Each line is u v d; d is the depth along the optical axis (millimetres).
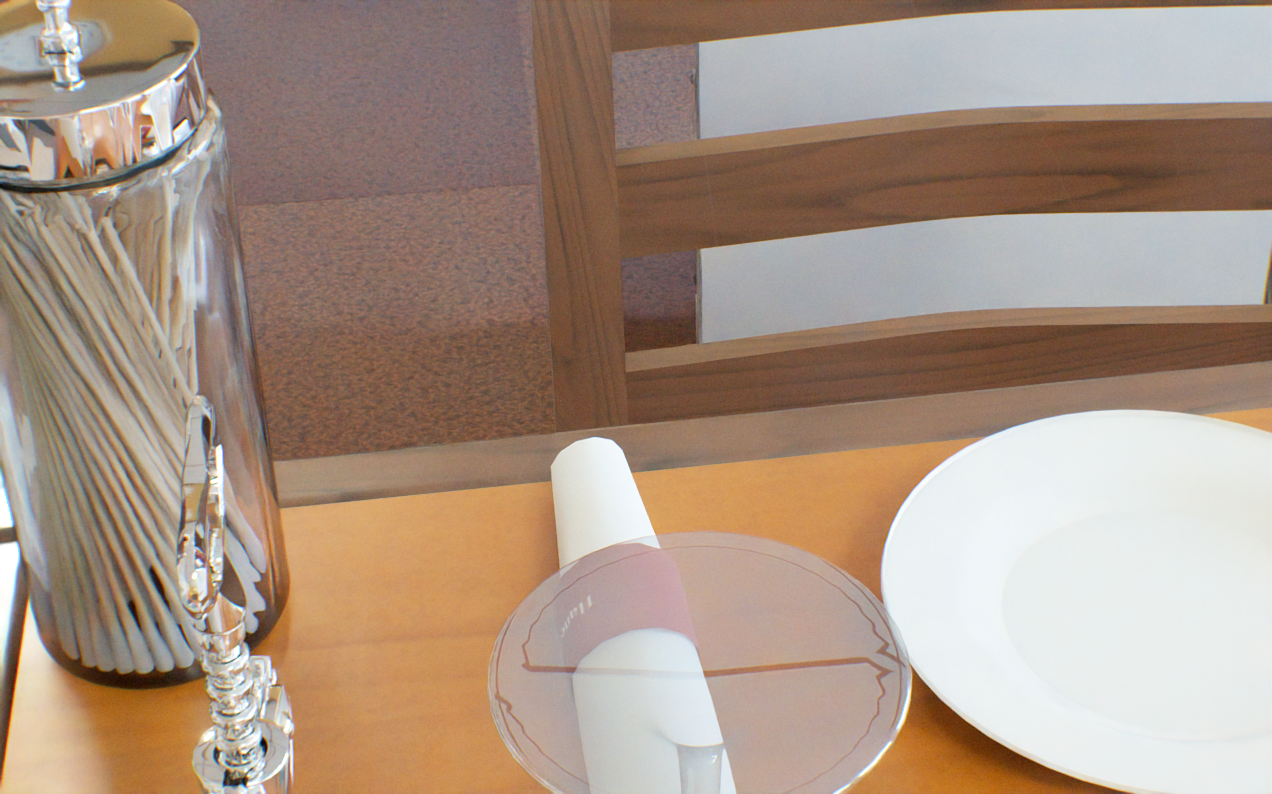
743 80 1502
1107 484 688
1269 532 671
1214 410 741
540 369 2106
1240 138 970
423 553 693
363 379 2102
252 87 2576
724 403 1005
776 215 975
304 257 2277
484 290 2218
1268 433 695
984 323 1008
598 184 945
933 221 1560
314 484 722
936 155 973
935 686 608
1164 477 688
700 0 933
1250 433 697
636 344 2134
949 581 648
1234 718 611
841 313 1602
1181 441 696
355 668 652
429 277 2240
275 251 2288
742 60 1494
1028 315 1012
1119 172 980
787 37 1485
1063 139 972
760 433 737
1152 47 1485
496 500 713
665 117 2490
